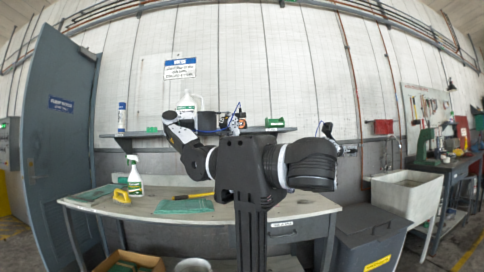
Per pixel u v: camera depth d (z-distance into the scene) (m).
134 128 1.384
